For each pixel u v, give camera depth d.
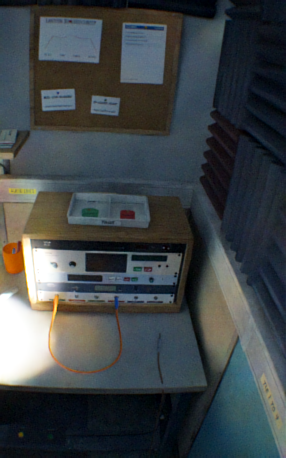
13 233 1.450
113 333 1.186
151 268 1.184
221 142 1.063
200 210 1.283
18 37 1.080
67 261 1.146
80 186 1.353
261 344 0.739
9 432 1.364
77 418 1.637
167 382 1.034
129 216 1.200
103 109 1.238
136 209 1.247
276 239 0.706
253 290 0.880
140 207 1.262
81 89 1.193
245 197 0.882
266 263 0.777
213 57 1.172
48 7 1.024
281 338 0.658
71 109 1.228
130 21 1.078
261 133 0.790
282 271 0.681
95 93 1.205
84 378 1.019
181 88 1.228
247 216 0.860
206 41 1.140
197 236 1.346
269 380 0.684
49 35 1.079
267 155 0.774
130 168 1.383
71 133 1.287
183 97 1.246
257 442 0.716
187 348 1.156
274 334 0.684
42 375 1.009
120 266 1.172
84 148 1.324
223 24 1.108
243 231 0.883
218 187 1.112
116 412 1.691
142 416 1.684
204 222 1.228
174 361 1.105
